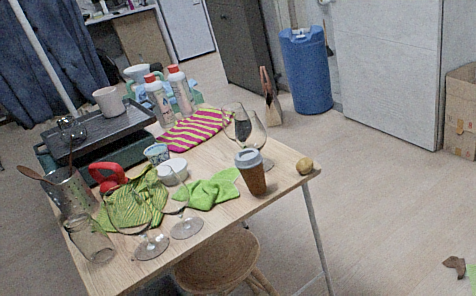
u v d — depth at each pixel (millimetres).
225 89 3509
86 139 1046
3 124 3176
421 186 2190
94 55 1530
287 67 2725
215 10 3037
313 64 2695
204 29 4324
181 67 4170
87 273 776
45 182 873
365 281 1649
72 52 1458
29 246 1828
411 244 1824
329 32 4194
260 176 963
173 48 4228
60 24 1378
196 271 1127
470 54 2312
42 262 1734
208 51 4641
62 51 1433
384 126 2659
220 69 4010
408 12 2001
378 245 1823
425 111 2320
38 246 1828
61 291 1587
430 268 1702
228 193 999
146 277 776
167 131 1302
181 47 4201
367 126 2791
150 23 3877
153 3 3818
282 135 2719
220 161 1138
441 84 2193
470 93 2113
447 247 1803
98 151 1065
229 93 3421
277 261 1748
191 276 1111
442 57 2081
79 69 1503
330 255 1775
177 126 1325
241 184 1037
